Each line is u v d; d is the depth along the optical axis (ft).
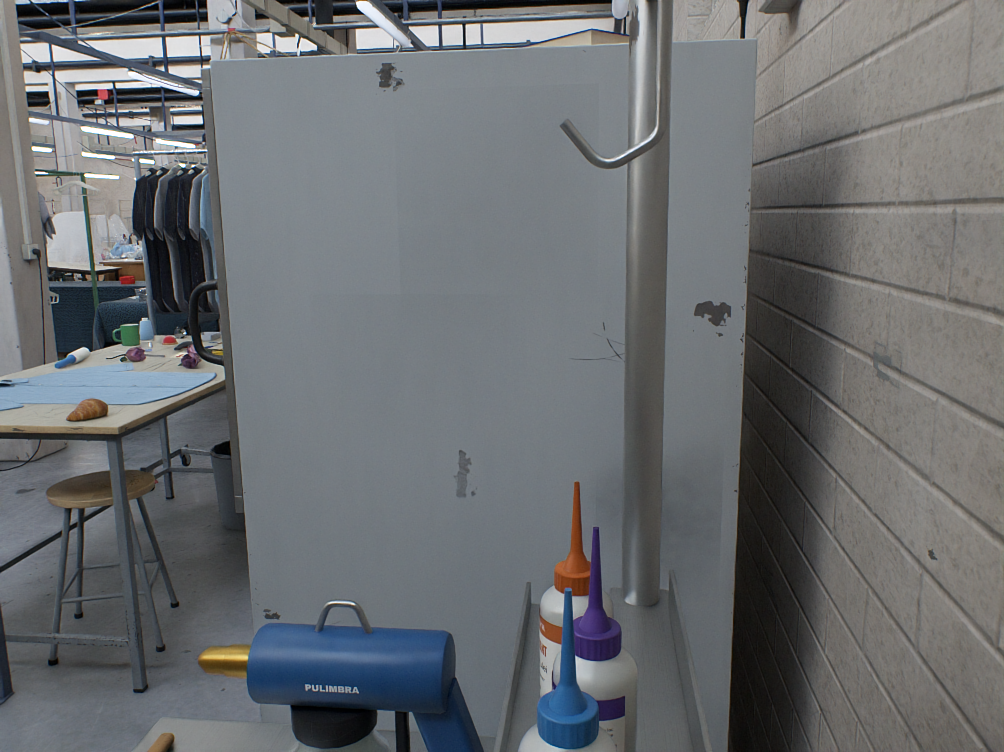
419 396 3.228
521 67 2.949
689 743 1.665
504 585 3.338
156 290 14.173
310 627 2.166
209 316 21.875
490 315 3.134
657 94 1.670
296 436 3.321
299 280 3.196
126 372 10.459
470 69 2.971
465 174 3.044
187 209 13.703
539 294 3.097
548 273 3.078
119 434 7.939
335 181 3.106
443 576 3.362
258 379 3.294
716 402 3.096
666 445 3.150
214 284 3.273
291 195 3.136
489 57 2.955
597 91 2.934
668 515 3.201
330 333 3.222
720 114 2.901
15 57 15.905
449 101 3.001
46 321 16.860
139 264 31.188
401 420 3.256
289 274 3.196
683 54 2.877
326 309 3.205
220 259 3.224
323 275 3.181
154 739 2.702
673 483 3.175
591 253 3.045
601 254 3.041
